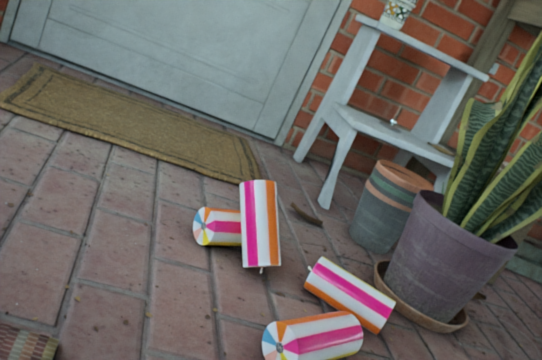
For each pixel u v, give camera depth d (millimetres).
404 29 1669
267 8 1588
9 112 1087
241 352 707
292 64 1664
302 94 1707
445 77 1654
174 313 721
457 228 935
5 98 1118
